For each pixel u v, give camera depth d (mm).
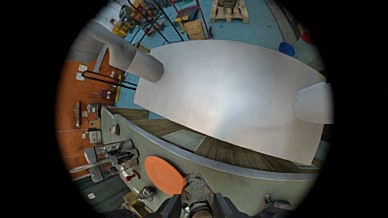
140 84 366
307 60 307
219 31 1061
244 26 876
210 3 1106
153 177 239
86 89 1396
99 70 1670
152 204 278
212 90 231
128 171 349
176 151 223
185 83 264
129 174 345
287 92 144
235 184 148
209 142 473
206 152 341
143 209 1325
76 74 914
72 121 1011
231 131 208
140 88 364
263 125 175
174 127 671
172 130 577
